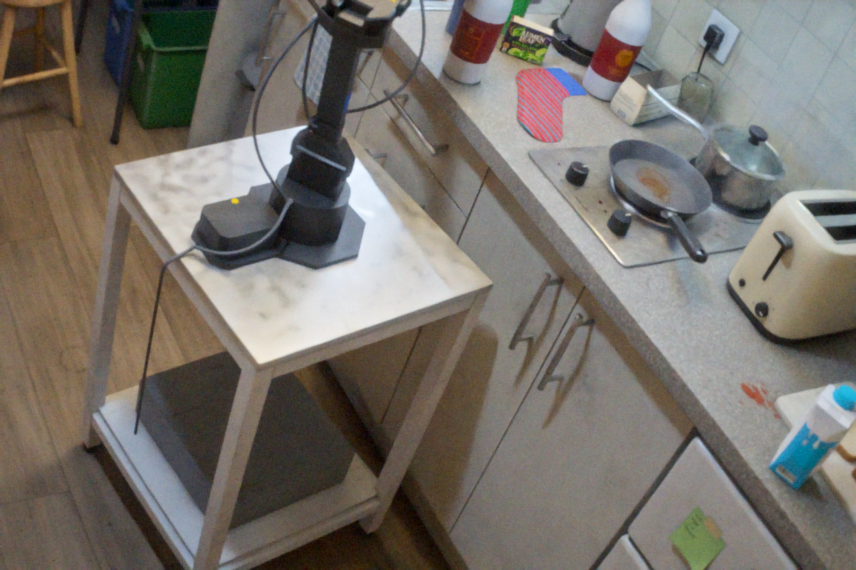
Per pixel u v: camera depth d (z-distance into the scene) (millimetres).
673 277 1674
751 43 2028
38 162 2771
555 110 1938
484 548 2021
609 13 2072
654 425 1599
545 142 1851
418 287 1726
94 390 2020
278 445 2025
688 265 1714
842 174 1893
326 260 1688
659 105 2020
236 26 2794
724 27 2067
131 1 3123
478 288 1773
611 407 1676
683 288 1661
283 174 1693
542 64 2075
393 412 2235
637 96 1972
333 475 2087
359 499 2120
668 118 2085
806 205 1612
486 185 1871
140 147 2961
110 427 2042
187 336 2497
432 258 1792
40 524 1981
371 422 2452
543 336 1795
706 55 2132
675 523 1541
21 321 2348
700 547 1498
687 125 2091
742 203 1866
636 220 1750
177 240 1623
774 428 1479
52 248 2554
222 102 2960
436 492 2137
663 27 2220
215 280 1586
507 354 1884
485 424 1966
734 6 2047
